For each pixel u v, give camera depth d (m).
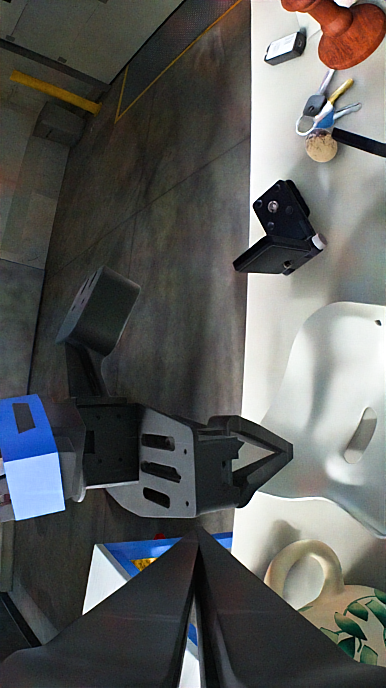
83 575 2.533
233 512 1.599
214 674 0.073
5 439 0.187
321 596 0.221
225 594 0.073
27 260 4.360
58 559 2.899
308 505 0.290
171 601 0.070
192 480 0.186
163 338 2.234
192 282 2.111
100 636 0.058
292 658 0.054
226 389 1.769
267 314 0.360
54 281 4.051
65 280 3.767
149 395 2.246
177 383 2.060
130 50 3.540
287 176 0.367
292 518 0.299
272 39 0.419
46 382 3.694
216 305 1.923
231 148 2.048
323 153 0.313
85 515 2.635
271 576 0.204
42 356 3.925
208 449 0.190
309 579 0.274
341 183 0.316
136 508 0.238
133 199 2.892
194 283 2.095
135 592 0.072
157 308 2.340
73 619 2.563
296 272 0.341
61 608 2.744
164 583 0.076
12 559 3.815
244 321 1.754
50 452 0.188
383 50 0.293
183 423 0.196
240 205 1.909
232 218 1.940
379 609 0.202
